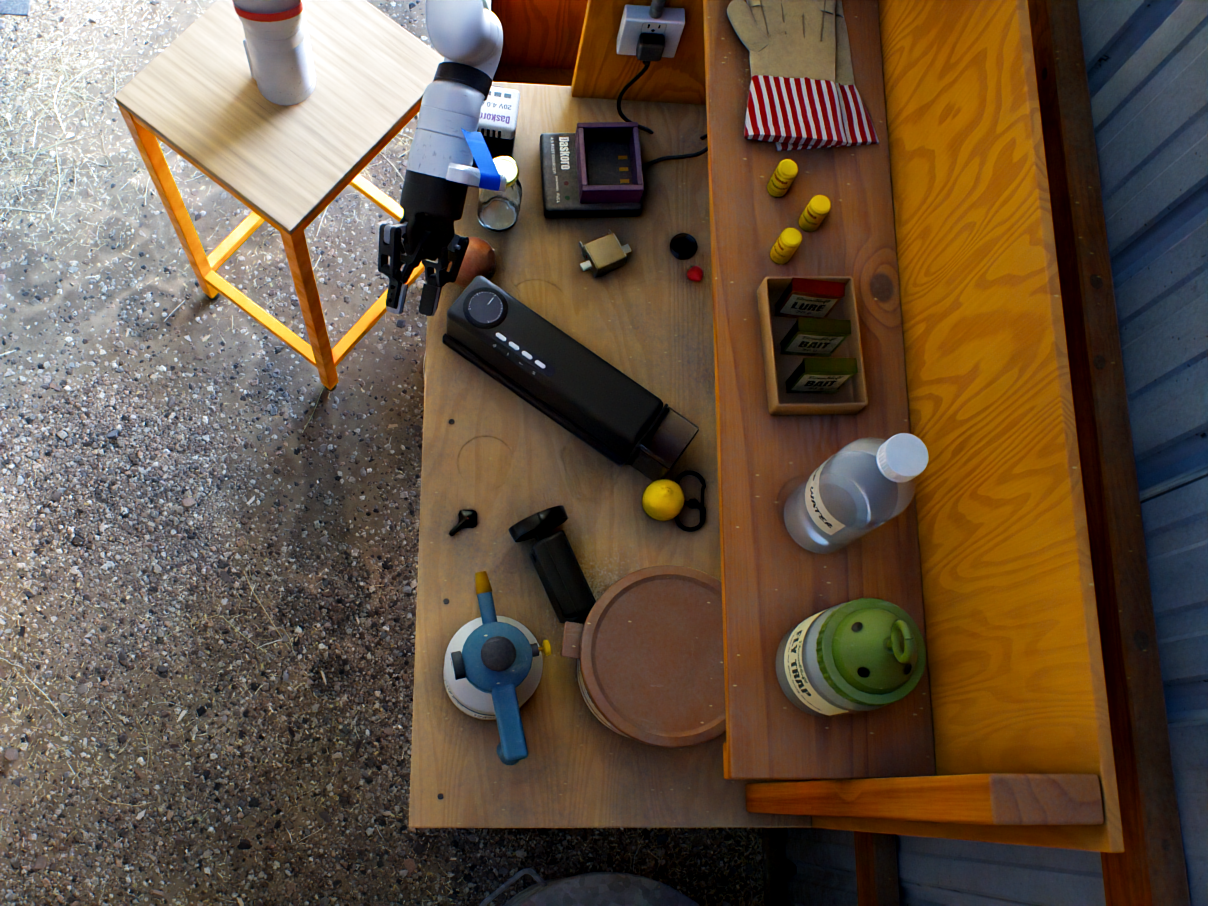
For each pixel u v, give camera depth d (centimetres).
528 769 163.3
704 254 186.5
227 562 251.8
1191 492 115.8
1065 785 93.4
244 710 244.3
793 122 140.7
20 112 273.6
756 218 139.6
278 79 186.4
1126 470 124.0
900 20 141.7
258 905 235.0
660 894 186.8
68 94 275.9
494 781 162.4
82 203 269.3
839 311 137.2
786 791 146.4
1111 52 133.7
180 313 264.9
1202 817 112.4
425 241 145.2
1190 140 118.1
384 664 249.6
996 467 113.5
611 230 185.9
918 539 131.4
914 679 111.5
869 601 113.0
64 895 231.8
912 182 136.5
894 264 139.9
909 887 185.9
